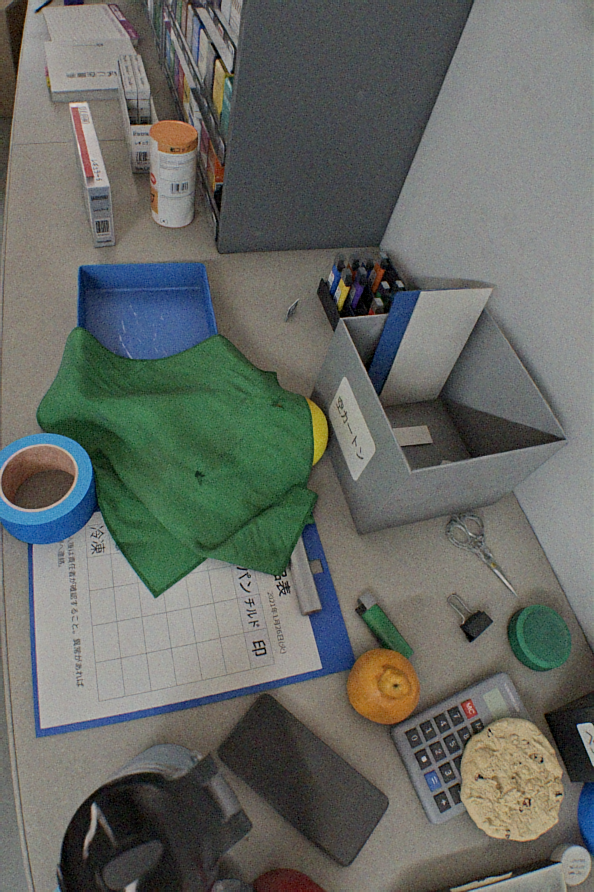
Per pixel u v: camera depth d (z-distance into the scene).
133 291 0.752
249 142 0.681
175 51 0.985
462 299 0.590
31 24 1.252
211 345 0.664
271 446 0.584
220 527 0.572
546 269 0.568
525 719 0.500
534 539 0.641
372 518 0.562
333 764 0.462
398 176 0.793
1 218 1.930
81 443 0.607
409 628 0.554
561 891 0.403
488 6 0.561
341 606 0.555
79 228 0.813
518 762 0.463
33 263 0.755
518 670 0.546
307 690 0.503
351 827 0.435
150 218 0.854
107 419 0.592
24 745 0.434
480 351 0.640
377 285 0.802
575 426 0.564
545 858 0.444
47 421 0.602
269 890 0.353
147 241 0.821
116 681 0.475
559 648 0.539
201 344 0.675
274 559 0.555
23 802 0.409
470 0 0.577
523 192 0.579
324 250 0.883
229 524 0.575
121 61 0.951
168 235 0.838
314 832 0.428
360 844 0.428
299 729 0.474
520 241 0.599
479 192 0.651
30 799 0.412
